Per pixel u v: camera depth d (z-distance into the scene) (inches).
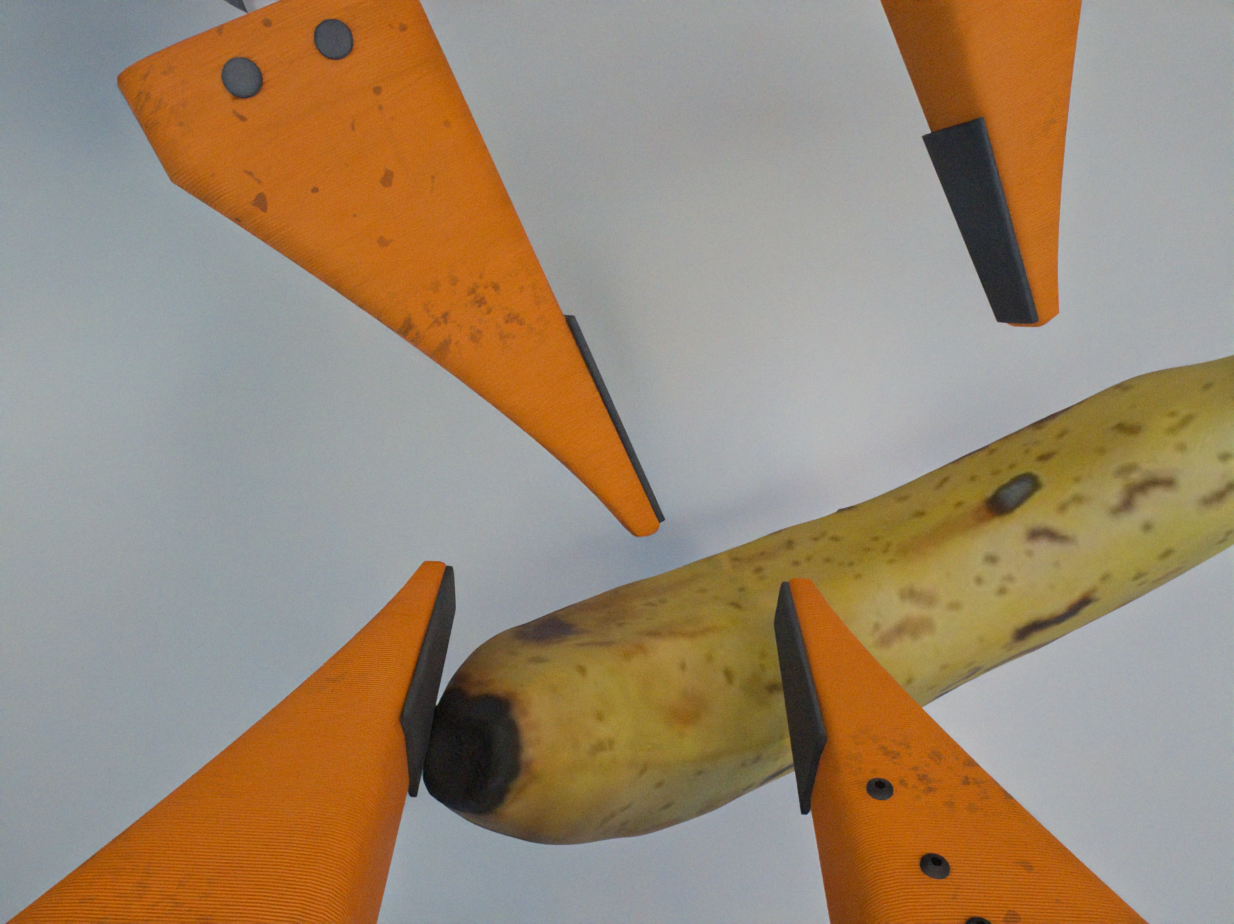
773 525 11.04
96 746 10.33
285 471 11.18
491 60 12.73
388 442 11.28
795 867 10.04
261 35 4.32
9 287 11.80
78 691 10.49
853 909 4.01
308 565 10.88
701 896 9.96
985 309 11.79
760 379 11.52
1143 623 10.75
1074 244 12.04
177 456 11.22
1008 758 10.35
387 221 4.63
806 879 10.01
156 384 11.46
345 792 4.15
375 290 4.70
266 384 11.47
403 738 4.66
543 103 12.55
